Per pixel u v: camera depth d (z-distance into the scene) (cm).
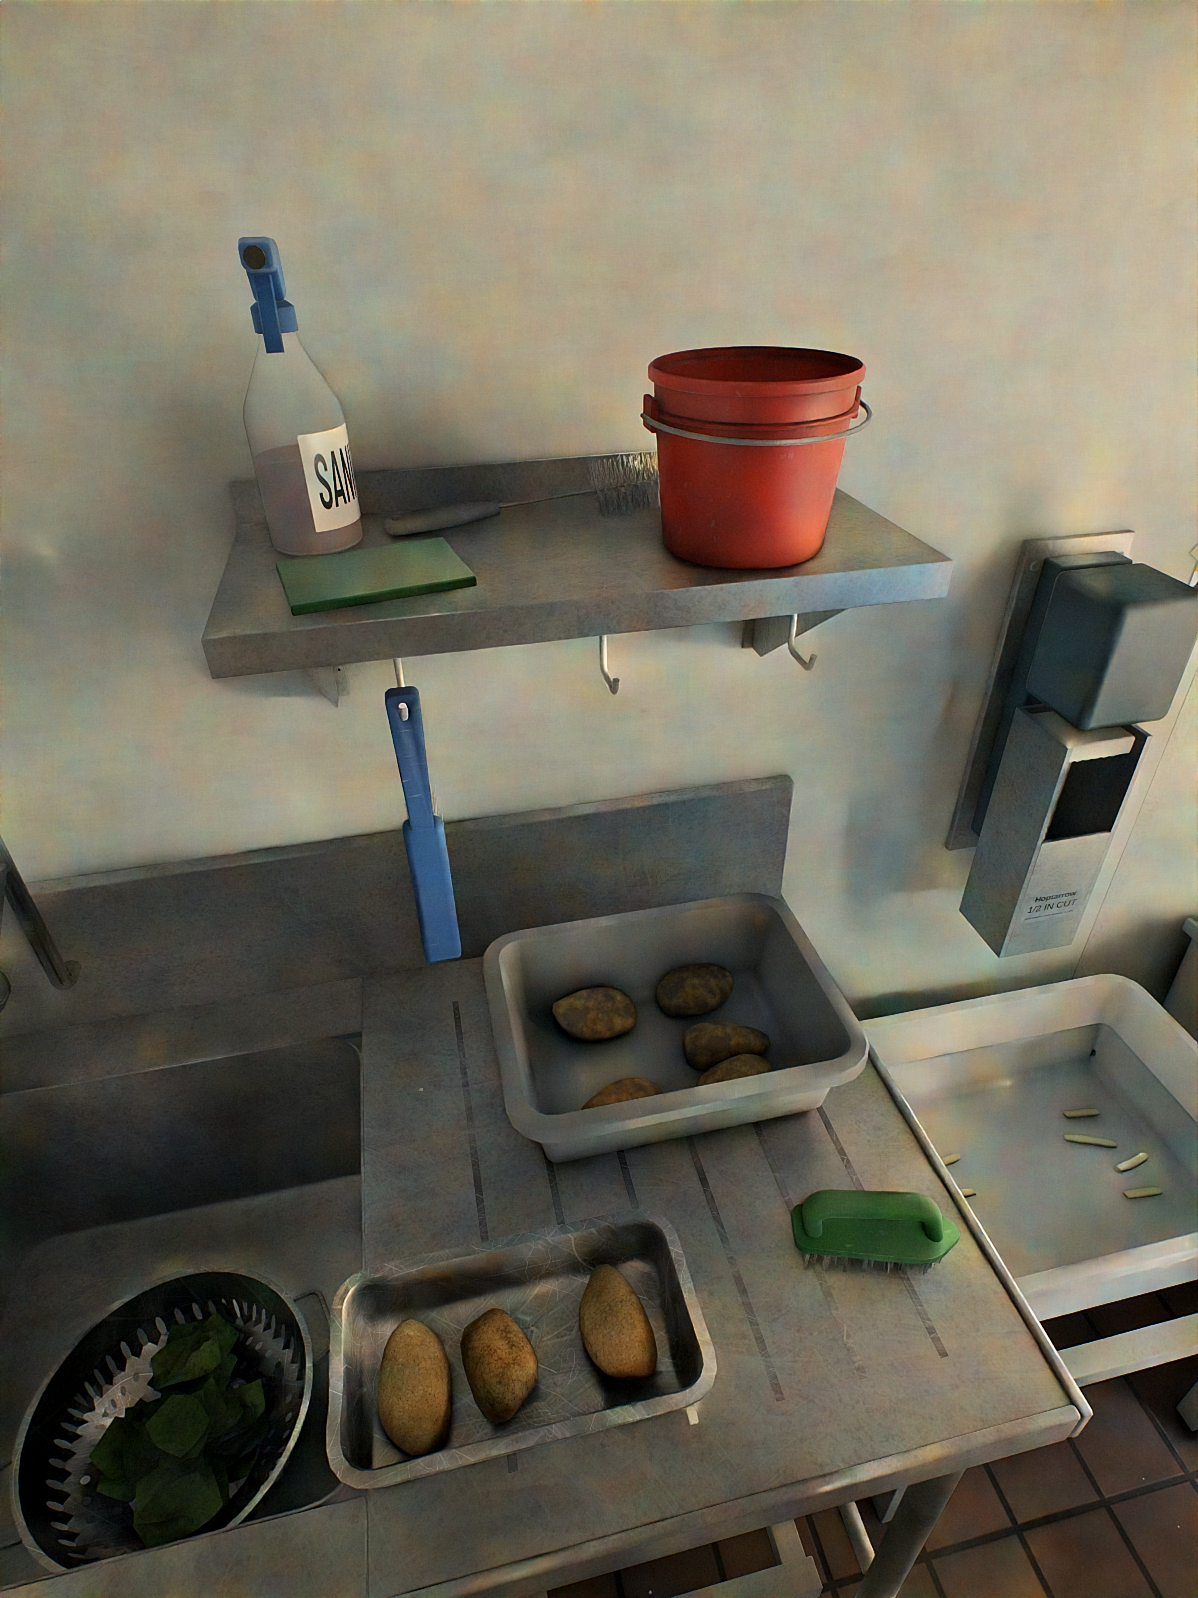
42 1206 120.1
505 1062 95.9
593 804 117.6
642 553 80.1
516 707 108.1
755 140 81.1
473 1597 69.5
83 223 74.0
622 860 121.7
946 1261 89.5
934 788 130.5
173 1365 104.1
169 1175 122.2
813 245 86.9
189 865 108.7
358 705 103.4
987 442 102.2
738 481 71.2
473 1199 95.9
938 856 138.7
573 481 93.9
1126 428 105.1
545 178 79.2
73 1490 95.9
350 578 74.0
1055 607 108.4
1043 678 112.3
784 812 123.3
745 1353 82.9
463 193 78.5
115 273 76.3
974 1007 151.5
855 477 101.1
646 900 126.9
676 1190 96.3
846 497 92.7
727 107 79.2
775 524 73.4
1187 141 89.0
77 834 104.8
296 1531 72.6
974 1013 151.8
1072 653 106.7
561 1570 70.5
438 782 111.6
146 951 113.0
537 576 76.0
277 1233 124.0
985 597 113.9
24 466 82.8
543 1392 80.2
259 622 69.2
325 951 119.3
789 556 75.8
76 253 75.0
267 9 69.3
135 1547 92.8
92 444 83.0
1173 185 91.1
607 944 114.1
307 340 82.1
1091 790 122.8
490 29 72.8
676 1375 81.1
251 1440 100.7
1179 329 99.7
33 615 90.2
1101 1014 159.1
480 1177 97.9
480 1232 92.8
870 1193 86.6
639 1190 96.4
